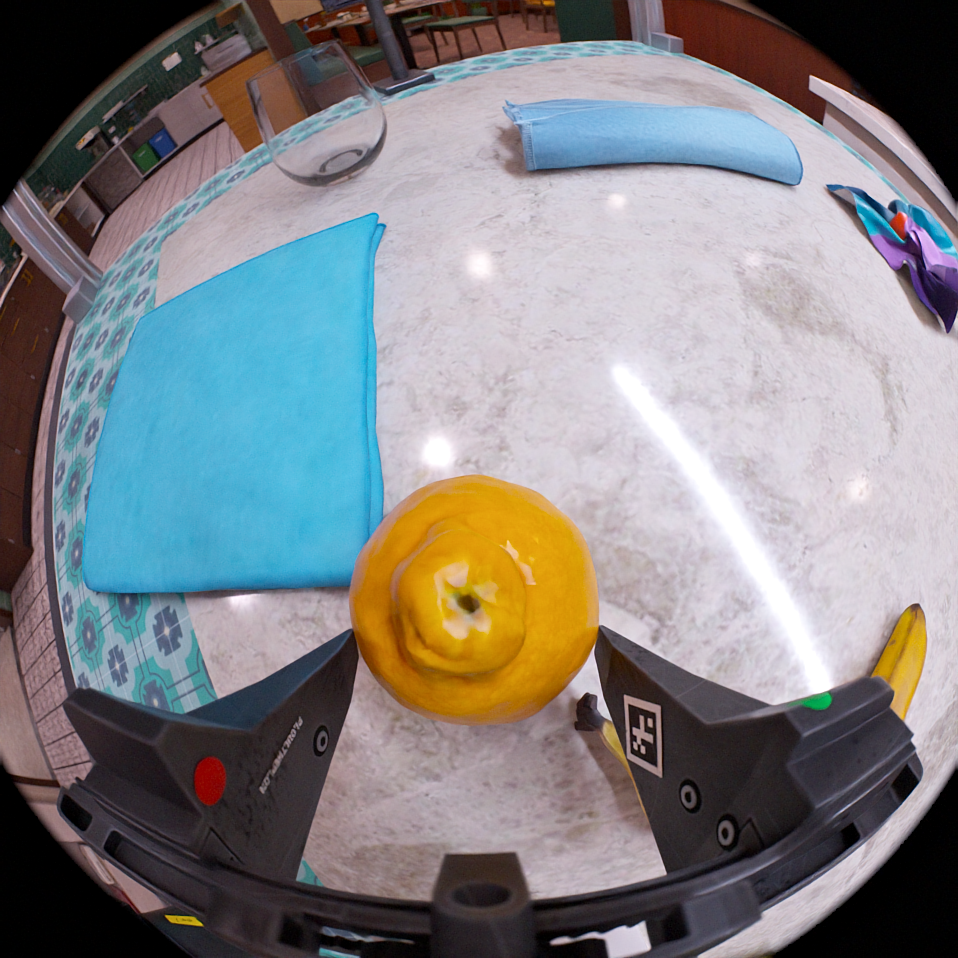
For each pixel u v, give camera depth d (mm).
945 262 126
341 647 104
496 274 198
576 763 128
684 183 206
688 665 132
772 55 871
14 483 1327
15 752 1001
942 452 127
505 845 120
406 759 137
